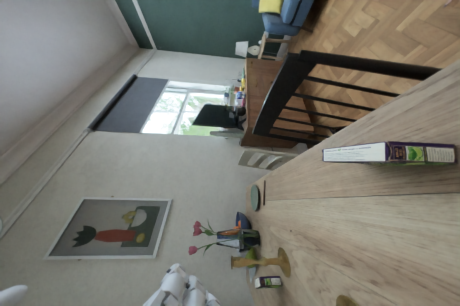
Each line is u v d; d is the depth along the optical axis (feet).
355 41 3.598
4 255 2.897
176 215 3.615
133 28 7.464
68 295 2.678
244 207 3.889
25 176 3.784
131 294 2.765
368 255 0.649
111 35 6.789
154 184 4.000
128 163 4.275
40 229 3.189
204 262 3.147
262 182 2.443
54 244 3.018
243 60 8.816
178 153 4.639
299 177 1.287
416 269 0.491
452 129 0.440
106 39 6.543
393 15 2.779
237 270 3.125
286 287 1.344
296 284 1.185
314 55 0.938
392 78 2.697
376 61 0.928
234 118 4.510
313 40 5.520
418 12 2.400
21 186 3.640
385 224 0.594
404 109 0.564
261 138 4.421
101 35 6.281
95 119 4.876
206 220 3.619
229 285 2.976
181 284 0.282
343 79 3.872
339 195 0.836
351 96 3.569
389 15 2.852
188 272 3.027
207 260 3.171
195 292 0.294
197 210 3.730
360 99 3.317
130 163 4.281
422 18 2.341
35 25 4.186
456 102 0.437
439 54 2.111
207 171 4.382
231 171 4.462
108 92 5.958
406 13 2.568
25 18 3.975
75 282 2.782
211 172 4.376
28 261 2.882
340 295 0.759
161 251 3.181
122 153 4.441
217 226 3.567
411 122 0.539
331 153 0.628
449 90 0.453
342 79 3.907
